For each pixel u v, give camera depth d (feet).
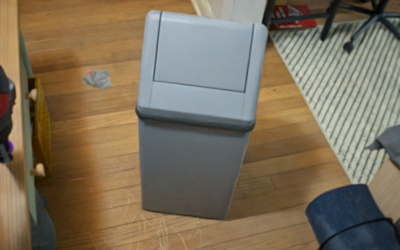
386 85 7.736
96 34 7.938
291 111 7.165
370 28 8.711
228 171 4.890
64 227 5.620
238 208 5.998
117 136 6.577
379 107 7.421
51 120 6.661
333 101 7.376
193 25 4.026
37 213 5.320
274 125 6.954
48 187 5.955
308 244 5.749
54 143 6.407
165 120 4.260
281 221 5.926
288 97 7.354
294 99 7.337
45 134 6.048
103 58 7.572
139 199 5.961
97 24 8.112
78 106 6.872
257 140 6.742
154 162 4.896
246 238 5.735
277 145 6.715
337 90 7.586
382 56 8.215
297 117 7.097
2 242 2.960
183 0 8.768
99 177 6.119
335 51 8.195
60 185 5.990
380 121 7.208
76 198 5.890
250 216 5.936
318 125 7.028
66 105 6.865
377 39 8.509
